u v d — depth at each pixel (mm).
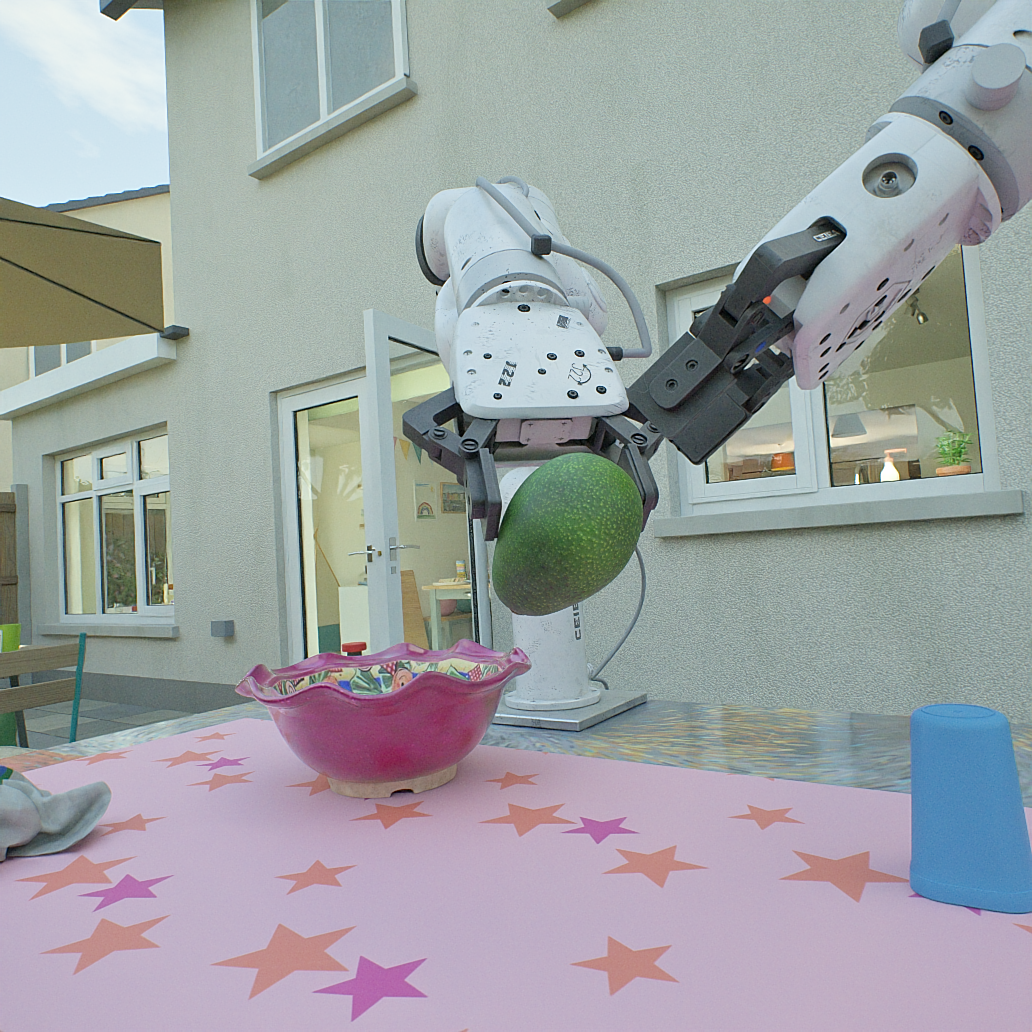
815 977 359
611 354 499
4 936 450
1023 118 313
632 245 3382
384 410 3282
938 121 334
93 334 3424
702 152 3195
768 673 3019
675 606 3251
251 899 481
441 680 622
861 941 388
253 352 4984
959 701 2636
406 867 516
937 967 361
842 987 349
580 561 370
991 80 301
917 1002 335
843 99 2871
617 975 370
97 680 6132
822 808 580
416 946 410
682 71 3250
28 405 6666
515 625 996
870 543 2805
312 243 4648
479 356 449
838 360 386
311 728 638
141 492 5966
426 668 840
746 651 3071
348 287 4457
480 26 3895
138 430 5908
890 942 385
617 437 435
